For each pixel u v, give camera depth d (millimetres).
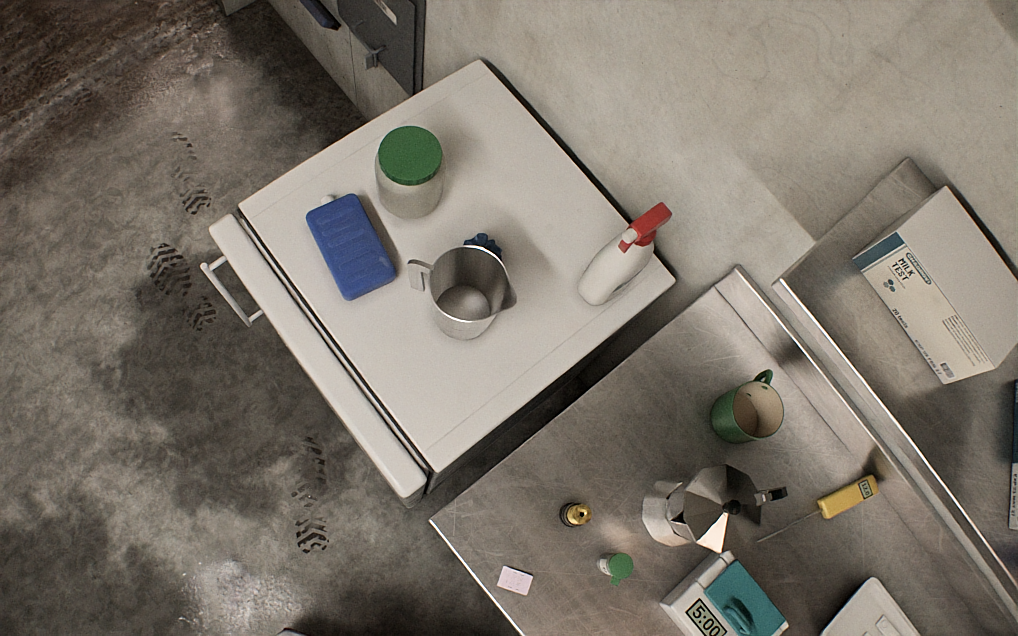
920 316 566
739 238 985
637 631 921
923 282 543
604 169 1174
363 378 1031
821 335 585
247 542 1699
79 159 1928
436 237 1102
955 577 980
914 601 987
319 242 1037
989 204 607
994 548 544
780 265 944
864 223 620
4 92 1955
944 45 549
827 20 638
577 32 991
